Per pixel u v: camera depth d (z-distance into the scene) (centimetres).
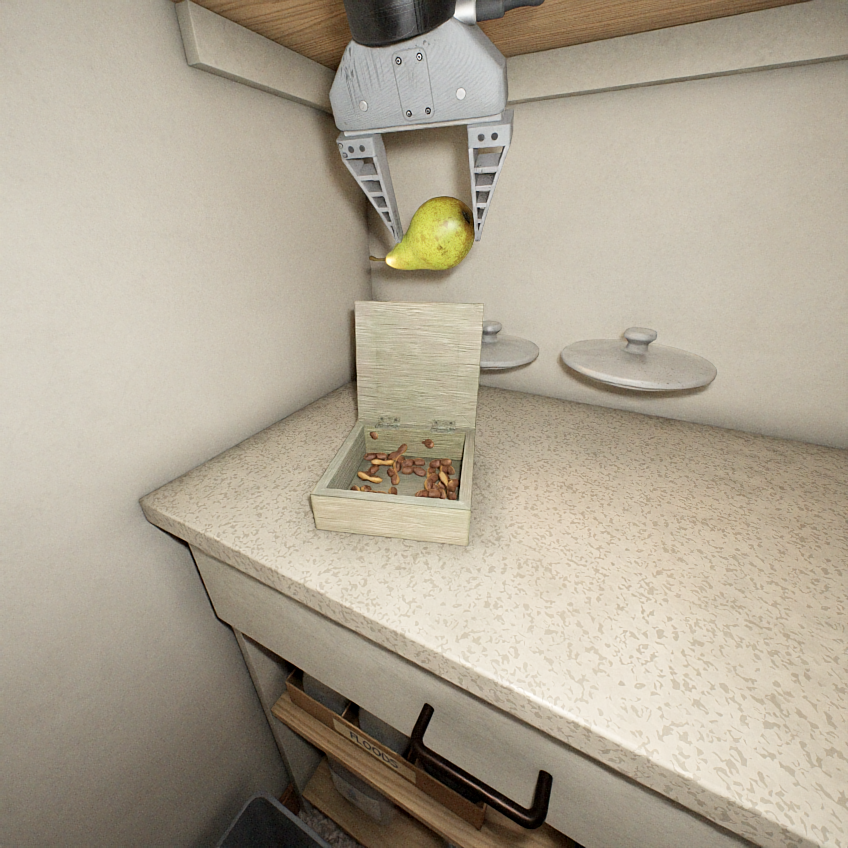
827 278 41.3
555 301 54.9
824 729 21.0
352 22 20.7
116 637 40.3
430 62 22.1
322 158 51.6
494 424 52.8
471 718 29.4
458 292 61.0
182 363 40.5
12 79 26.0
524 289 56.1
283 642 40.7
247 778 65.6
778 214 41.0
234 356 45.9
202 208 39.0
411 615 27.3
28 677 34.1
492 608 27.8
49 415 31.5
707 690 22.8
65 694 37.1
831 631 26.0
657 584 29.5
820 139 37.5
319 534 34.4
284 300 50.9
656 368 38.4
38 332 29.9
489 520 35.9
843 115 36.3
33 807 36.6
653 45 38.7
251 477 42.2
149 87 32.9
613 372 38.3
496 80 22.3
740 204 42.0
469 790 27.0
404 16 19.4
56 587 34.5
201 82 36.4
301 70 43.6
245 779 65.2
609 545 33.0
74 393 32.7
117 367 35.2
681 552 32.3
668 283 47.9
